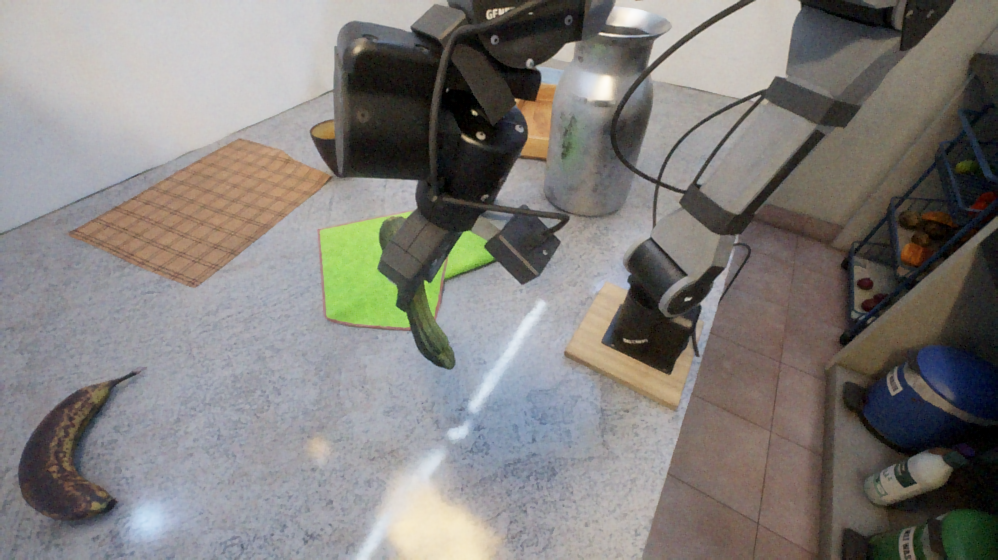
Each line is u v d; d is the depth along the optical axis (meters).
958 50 1.346
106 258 0.645
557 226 0.256
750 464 1.213
